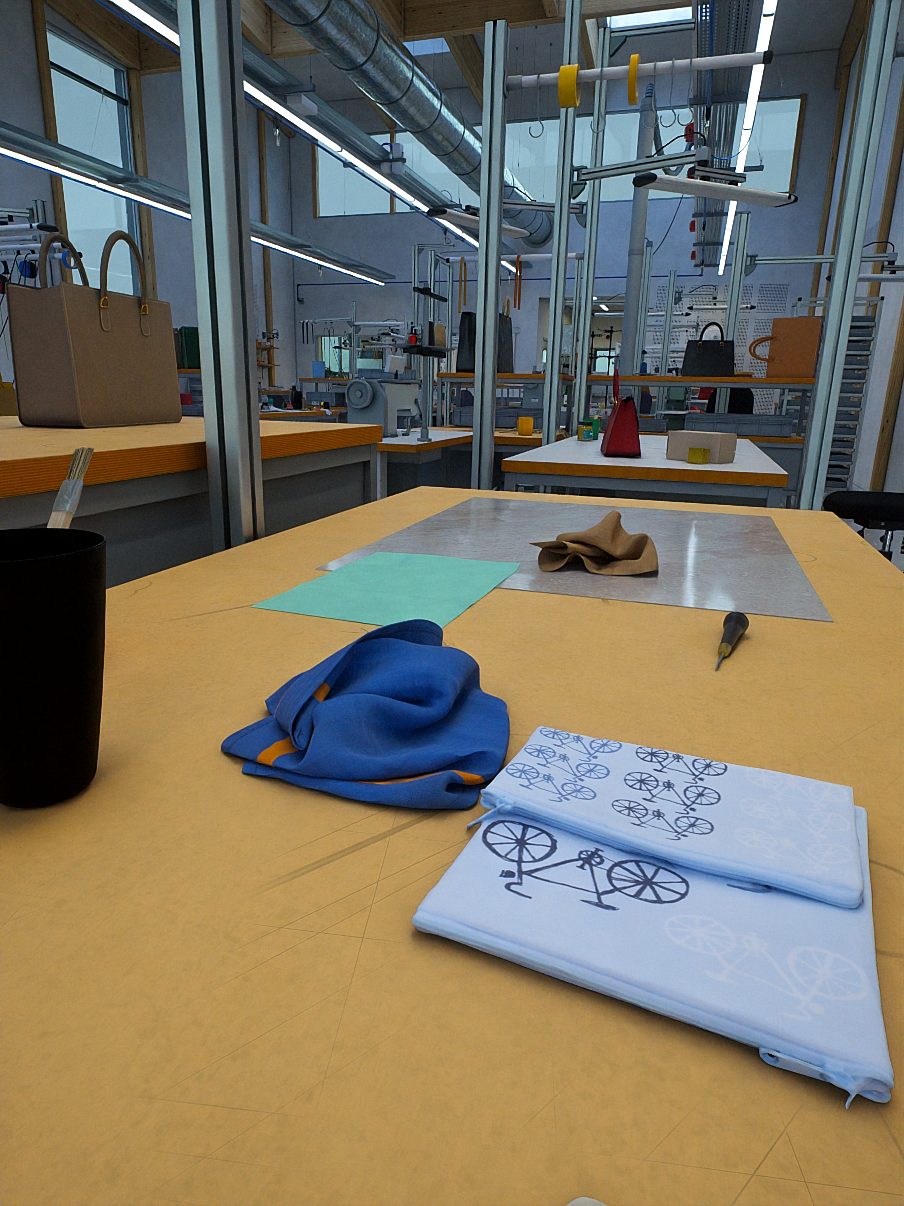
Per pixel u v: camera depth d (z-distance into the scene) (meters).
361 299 15.879
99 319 1.403
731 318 4.778
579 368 4.331
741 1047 0.264
